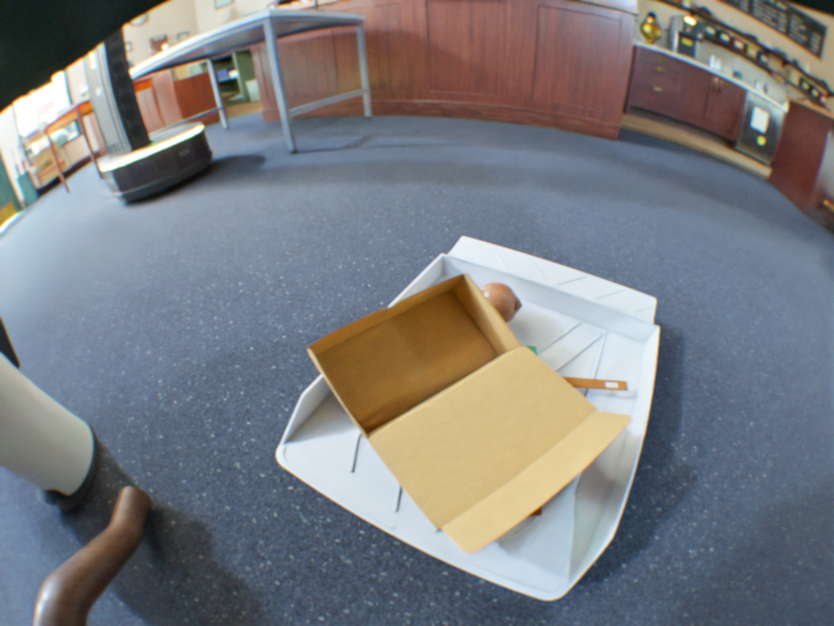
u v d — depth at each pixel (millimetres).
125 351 529
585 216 825
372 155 1217
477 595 268
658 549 271
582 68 1283
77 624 67
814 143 811
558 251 702
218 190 1077
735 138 2077
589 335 522
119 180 981
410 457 336
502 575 281
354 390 429
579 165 1143
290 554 305
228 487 361
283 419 436
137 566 257
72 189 1790
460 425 358
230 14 2855
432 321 482
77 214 1217
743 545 229
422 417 368
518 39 1266
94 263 793
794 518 213
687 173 1231
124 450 384
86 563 146
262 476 376
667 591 223
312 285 641
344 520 338
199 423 428
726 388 423
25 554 180
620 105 1360
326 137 1501
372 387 435
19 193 1887
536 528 318
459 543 248
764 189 1322
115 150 963
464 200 886
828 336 464
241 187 1070
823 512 182
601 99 1383
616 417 318
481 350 483
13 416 220
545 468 301
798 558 150
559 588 261
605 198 920
